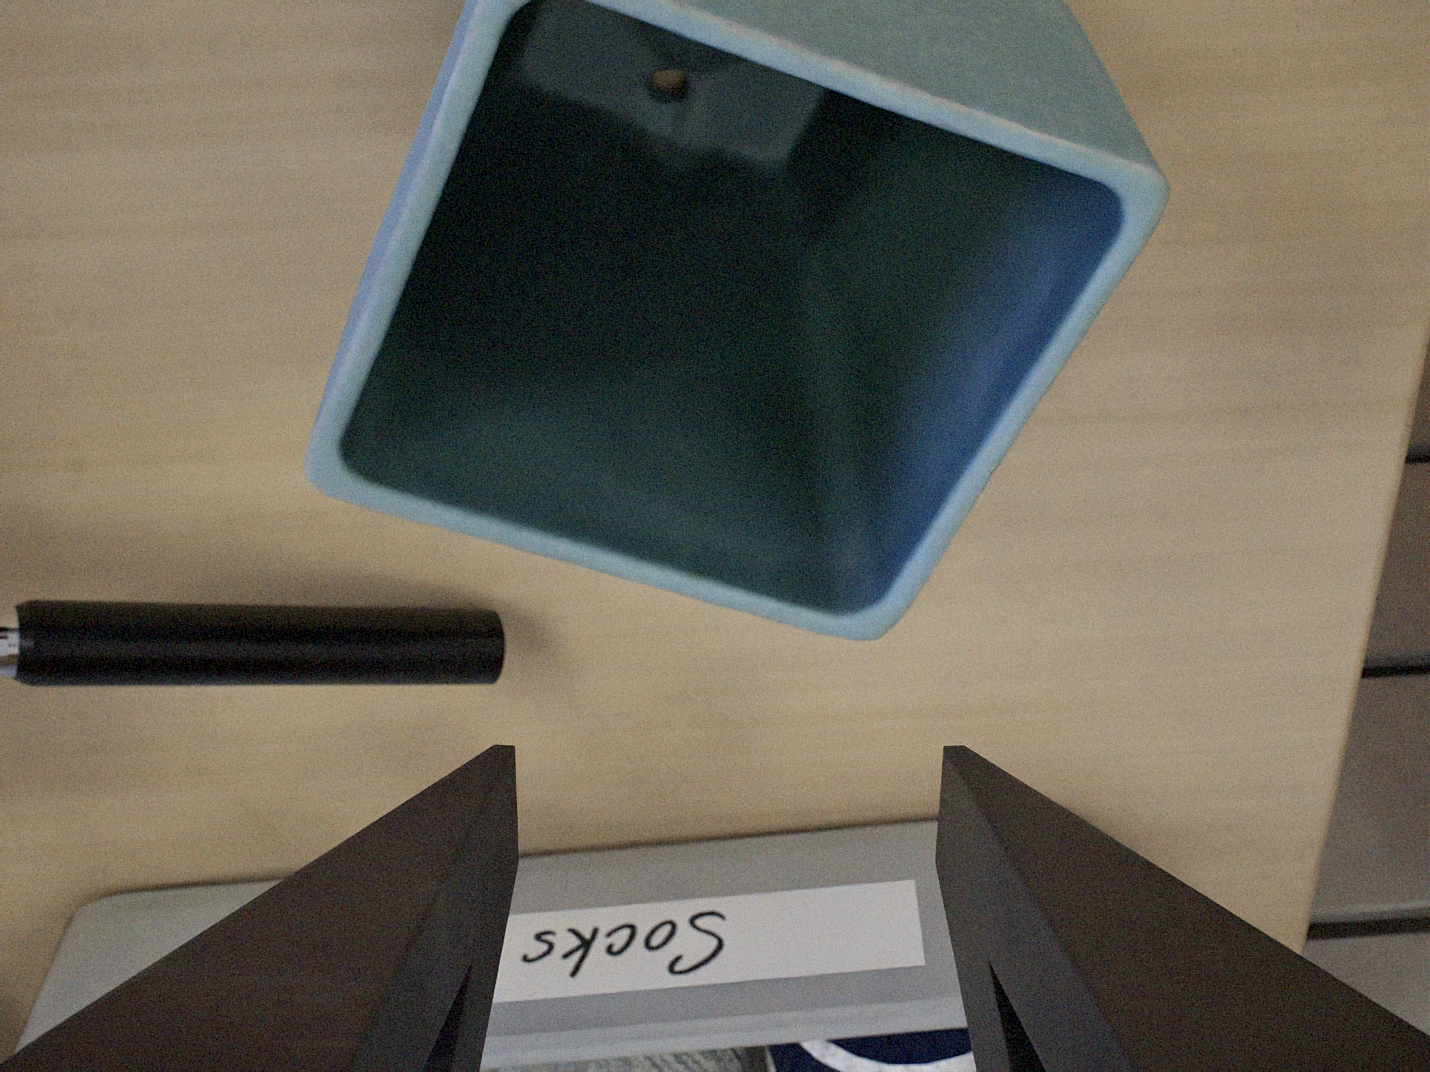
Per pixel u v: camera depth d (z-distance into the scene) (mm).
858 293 364
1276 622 465
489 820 160
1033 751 489
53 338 405
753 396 358
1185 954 136
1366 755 710
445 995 148
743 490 344
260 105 375
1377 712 722
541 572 448
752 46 269
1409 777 703
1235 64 376
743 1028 452
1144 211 286
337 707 471
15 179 382
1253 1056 124
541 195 363
